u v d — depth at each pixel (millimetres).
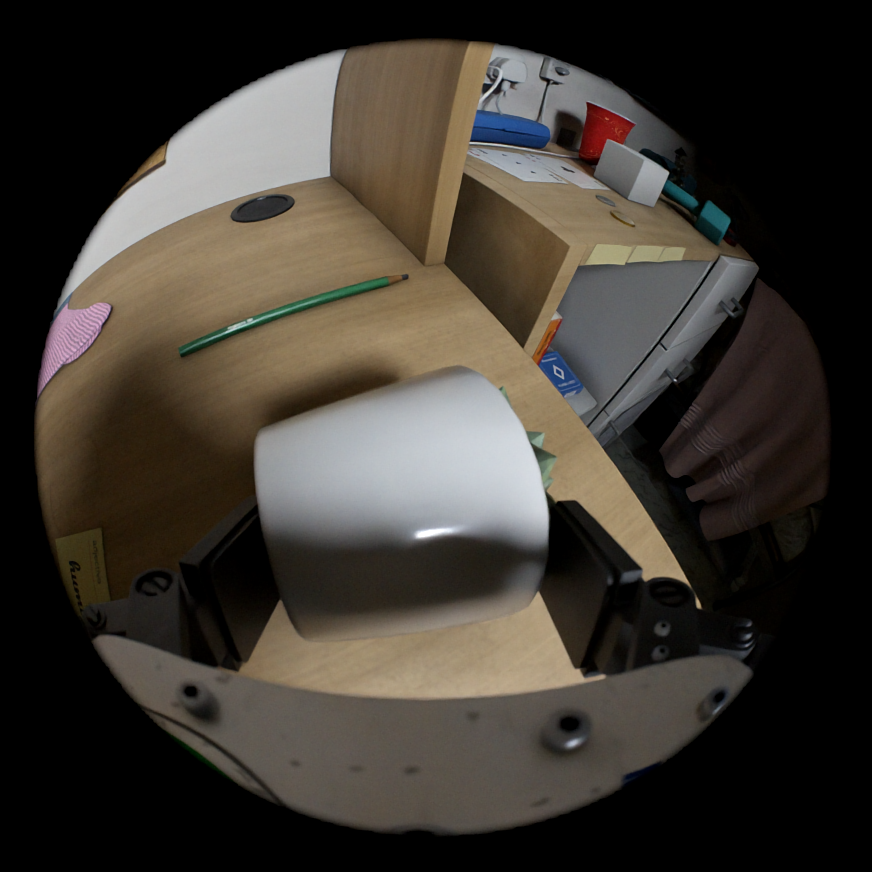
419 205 218
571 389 606
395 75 155
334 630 75
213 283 214
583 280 541
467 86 128
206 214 273
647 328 470
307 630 73
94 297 199
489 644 130
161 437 152
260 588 80
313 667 115
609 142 268
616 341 535
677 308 408
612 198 279
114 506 128
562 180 268
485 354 209
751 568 937
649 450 1143
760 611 841
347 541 70
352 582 70
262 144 259
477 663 125
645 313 462
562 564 85
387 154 220
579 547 76
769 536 654
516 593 82
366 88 191
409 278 238
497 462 78
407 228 245
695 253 277
